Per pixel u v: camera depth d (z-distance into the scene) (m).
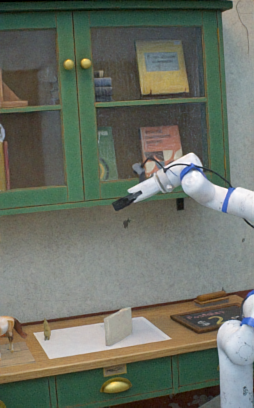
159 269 2.636
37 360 2.102
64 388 2.082
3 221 2.428
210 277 2.708
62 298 2.525
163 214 2.618
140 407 2.664
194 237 2.669
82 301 2.551
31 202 2.242
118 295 2.594
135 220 2.585
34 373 2.020
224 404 1.872
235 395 1.847
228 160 2.451
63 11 2.210
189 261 2.672
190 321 2.389
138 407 2.662
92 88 2.268
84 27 2.237
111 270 2.575
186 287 2.680
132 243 2.590
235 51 2.644
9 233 2.439
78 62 2.243
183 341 2.204
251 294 1.862
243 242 2.739
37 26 2.188
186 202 2.643
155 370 2.172
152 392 2.177
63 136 2.255
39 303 2.500
